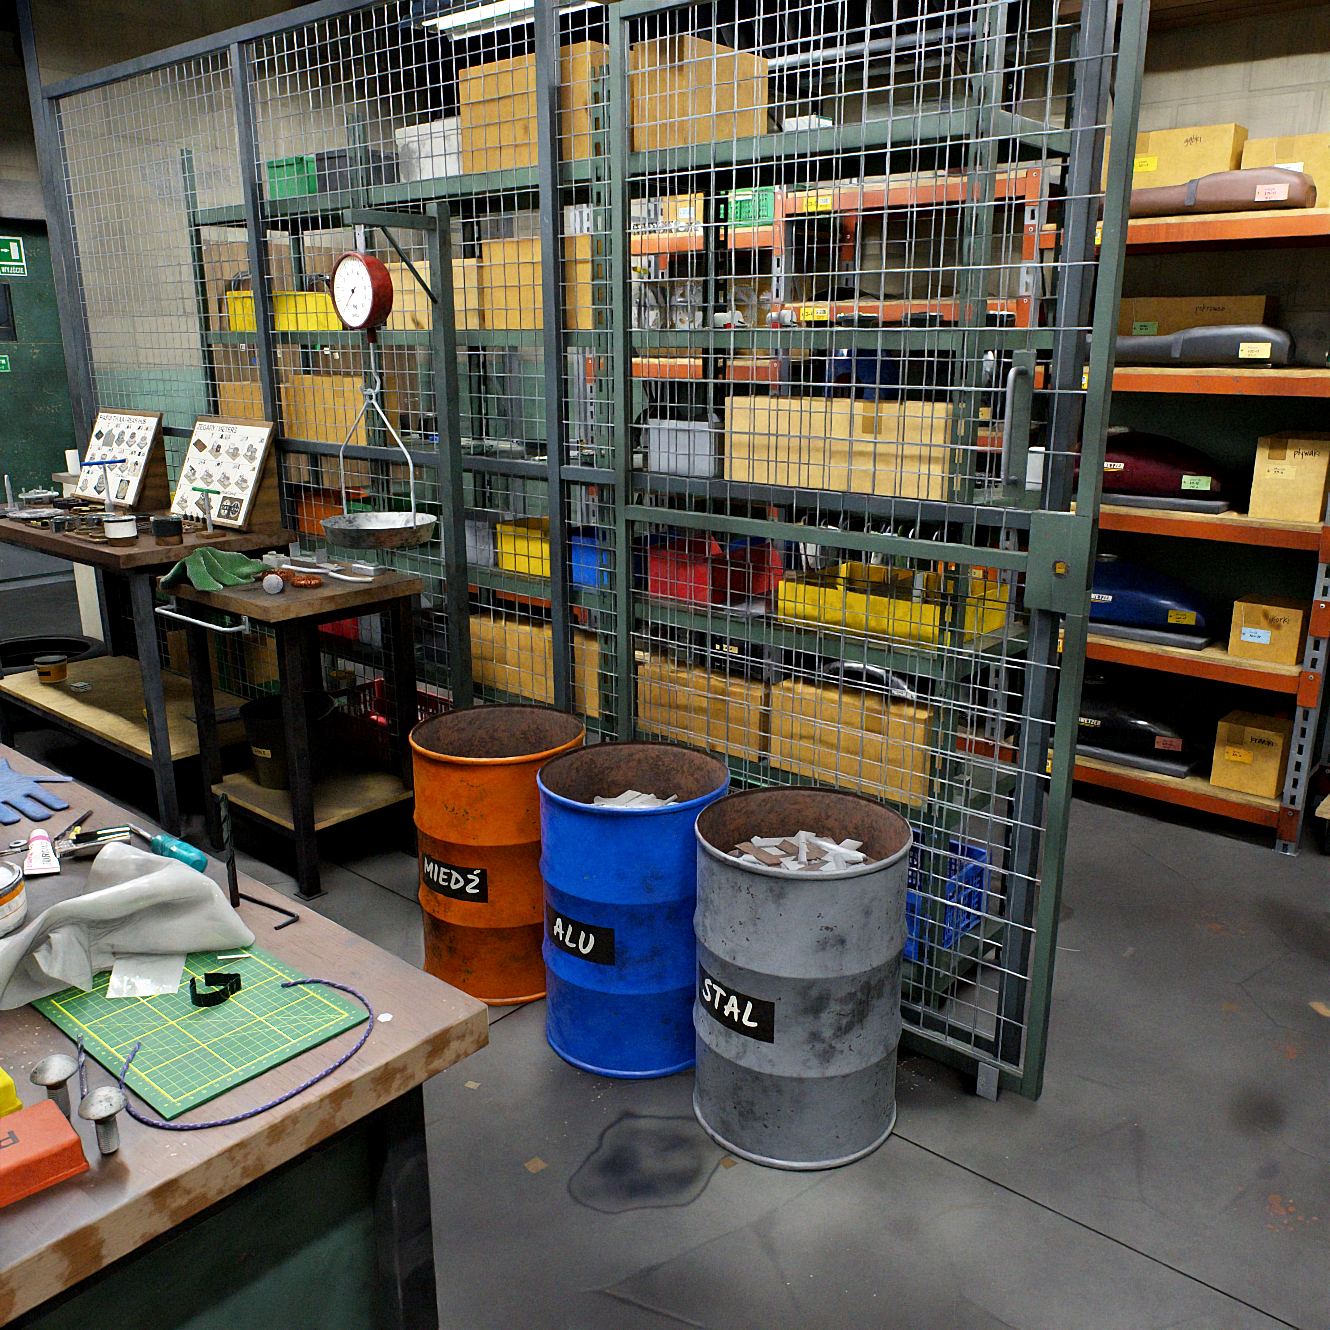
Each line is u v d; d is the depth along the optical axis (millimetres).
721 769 2422
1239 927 2939
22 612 6278
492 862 2504
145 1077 895
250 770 3440
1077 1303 1799
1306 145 3231
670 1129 2193
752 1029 2039
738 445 2504
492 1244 1916
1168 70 3582
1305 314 3480
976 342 2050
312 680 3517
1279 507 3232
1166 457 3440
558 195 2609
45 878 1230
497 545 3189
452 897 2552
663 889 2241
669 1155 2124
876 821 2223
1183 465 3416
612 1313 1781
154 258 4396
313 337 3390
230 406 3781
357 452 3269
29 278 6801
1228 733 3438
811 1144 2073
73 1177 794
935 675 2291
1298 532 3157
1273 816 3352
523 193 3195
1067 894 3113
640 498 5110
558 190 2606
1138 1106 2258
